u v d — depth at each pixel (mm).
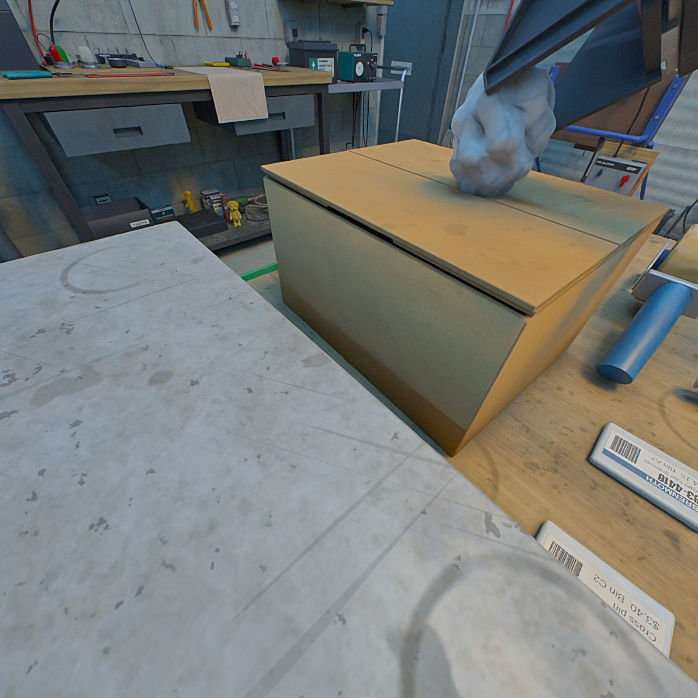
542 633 104
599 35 213
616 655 101
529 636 103
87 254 268
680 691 95
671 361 339
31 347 189
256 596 108
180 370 180
